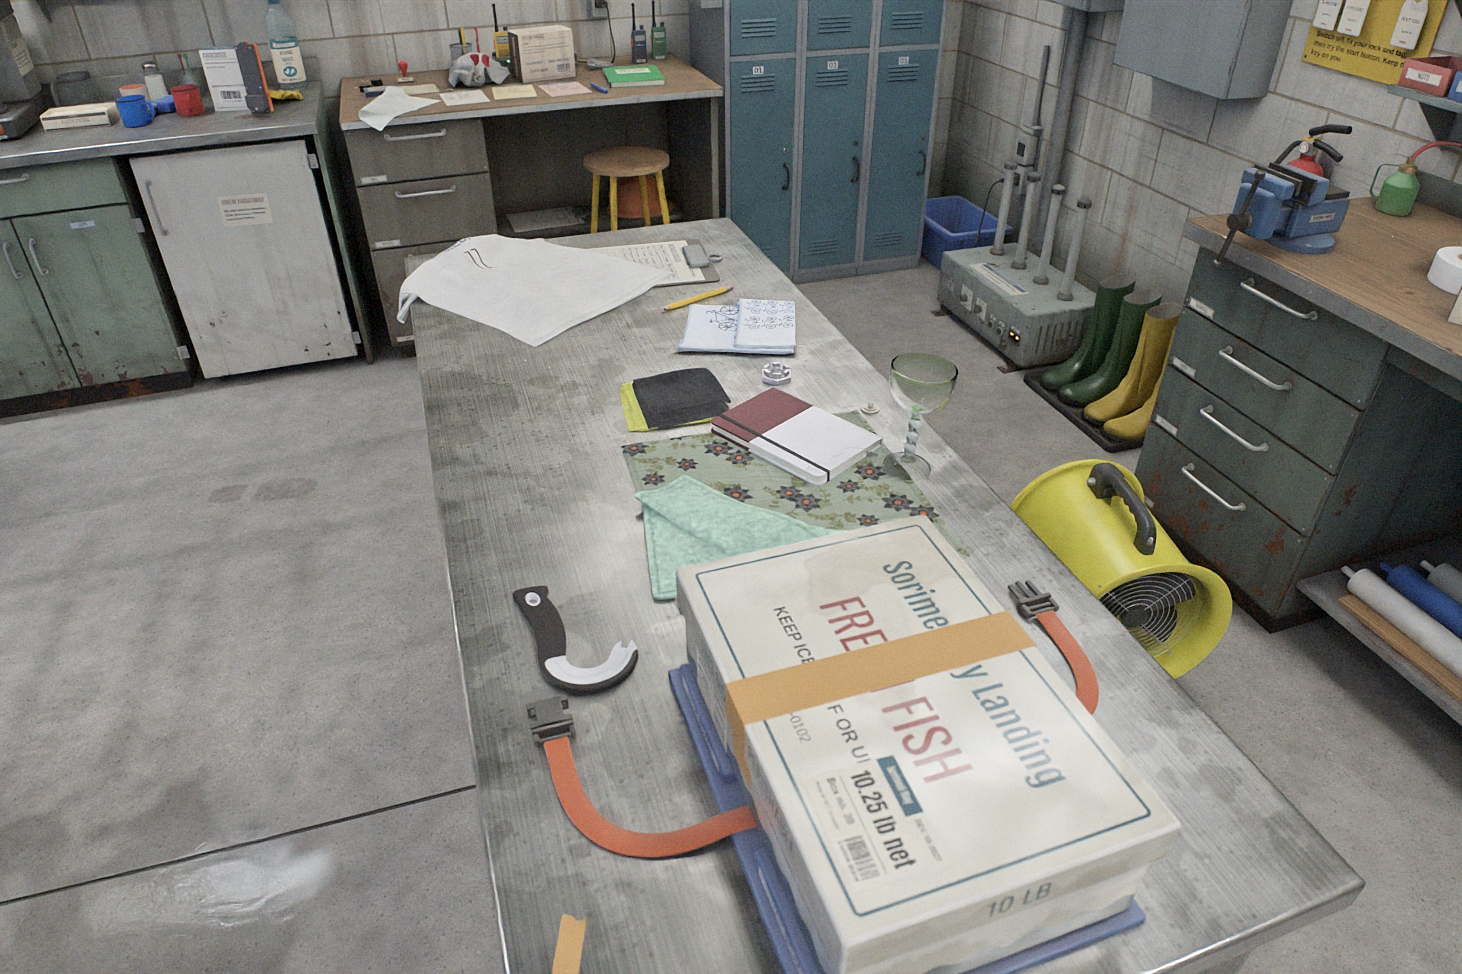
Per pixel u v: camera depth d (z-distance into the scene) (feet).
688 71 11.217
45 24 9.852
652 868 2.654
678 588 2.999
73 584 7.964
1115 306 10.271
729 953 2.450
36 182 8.967
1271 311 6.656
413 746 6.582
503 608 3.536
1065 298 10.814
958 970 2.299
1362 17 7.560
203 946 5.357
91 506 8.893
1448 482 7.005
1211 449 7.476
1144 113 10.295
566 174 12.615
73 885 5.662
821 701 2.537
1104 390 10.342
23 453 9.660
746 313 5.514
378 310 12.482
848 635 2.745
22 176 8.887
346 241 10.644
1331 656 7.273
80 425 10.116
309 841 5.947
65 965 5.235
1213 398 7.352
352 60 11.074
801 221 12.580
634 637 3.412
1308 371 6.453
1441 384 5.555
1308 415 6.523
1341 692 6.965
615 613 3.515
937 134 14.145
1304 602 7.253
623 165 10.787
